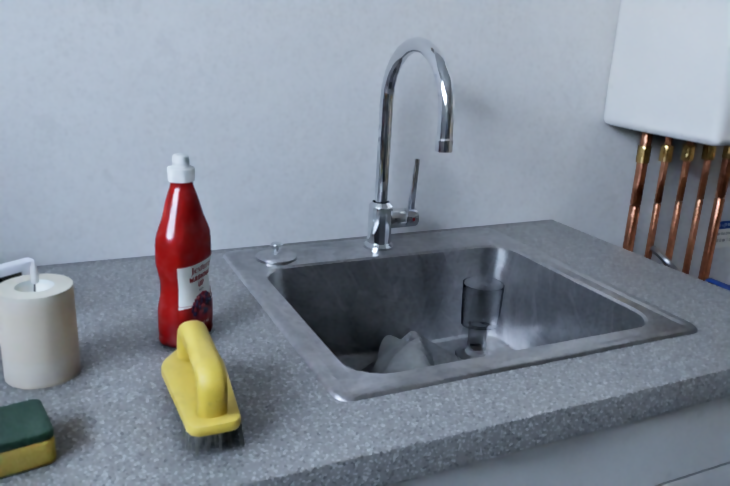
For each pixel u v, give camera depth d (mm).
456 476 741
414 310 1218
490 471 761
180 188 774
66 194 1038
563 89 1376
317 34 1130
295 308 1117
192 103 1077
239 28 1075
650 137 1403
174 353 718
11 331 688
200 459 609
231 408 622
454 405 717
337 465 616
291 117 1153
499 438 694
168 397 705
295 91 1142
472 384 762
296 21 1109
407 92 1231
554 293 1143
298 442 641
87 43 990
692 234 1556
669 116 1273
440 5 1209
